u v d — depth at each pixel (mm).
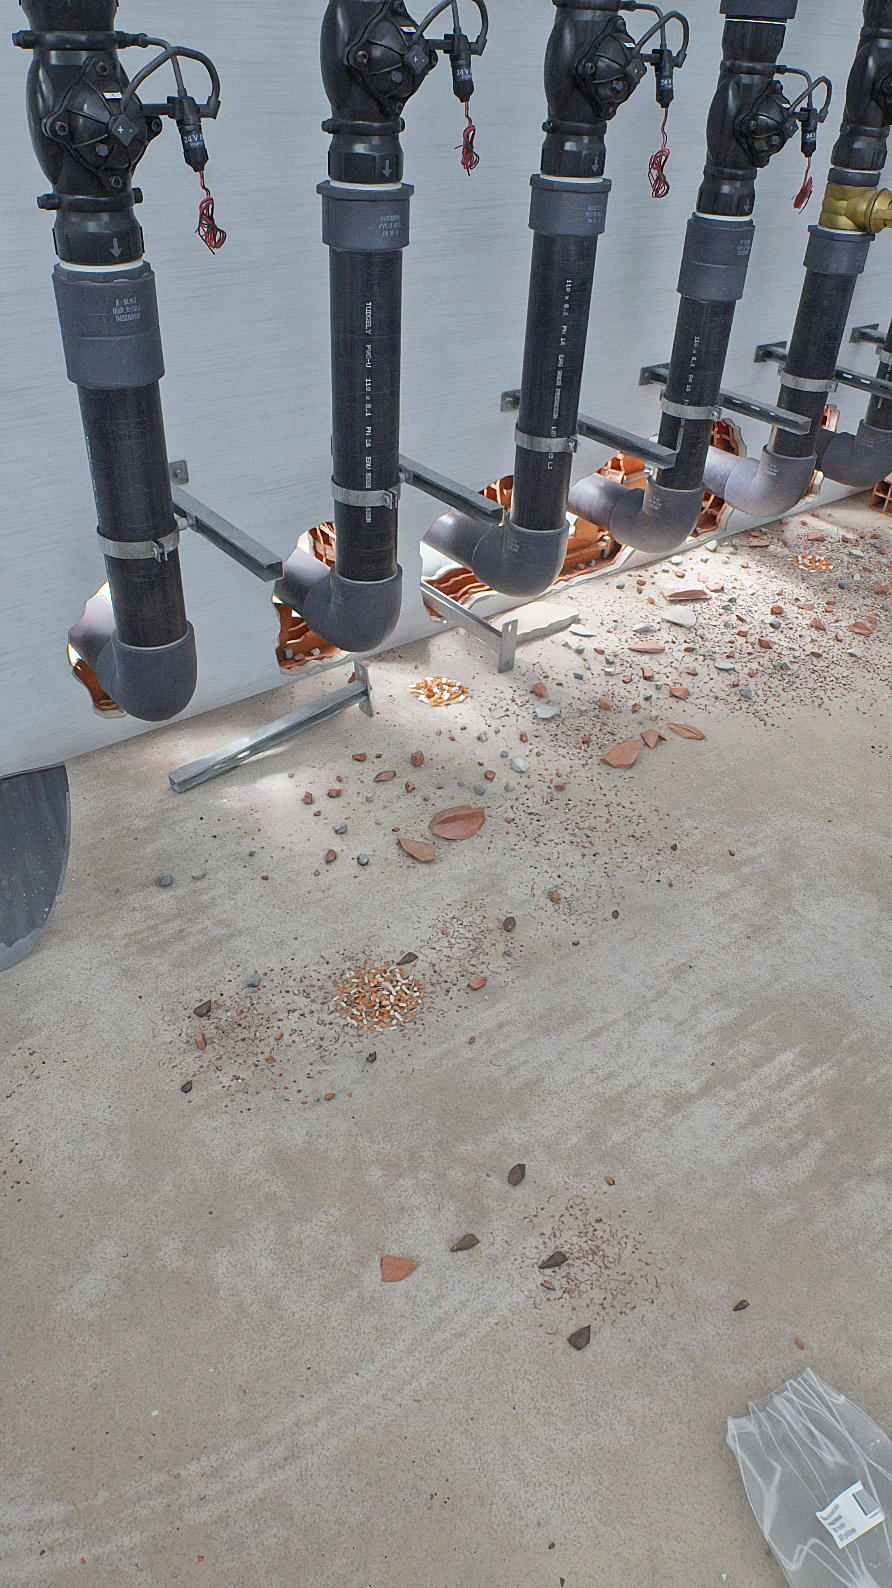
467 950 1549
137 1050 1376
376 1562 925
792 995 1503
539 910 1624
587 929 1595
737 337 2432
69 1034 1392
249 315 1666
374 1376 1059
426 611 2268
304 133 1565
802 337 2265
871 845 1786
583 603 2463
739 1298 1140
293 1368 1061
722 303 1974
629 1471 995
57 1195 1203
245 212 1574
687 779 1917
